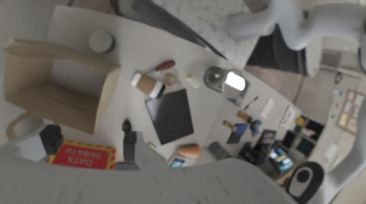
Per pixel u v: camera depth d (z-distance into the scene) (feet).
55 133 0.203
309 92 6.907
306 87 7.180
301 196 0.461
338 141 4.248
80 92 1.183
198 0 1.596
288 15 0.897
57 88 0.973
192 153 1.852
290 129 3.715
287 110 2.953
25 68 0.539
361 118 0.319
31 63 0.597
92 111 1.001
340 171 0.438
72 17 0.865
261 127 2.679
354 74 3.479
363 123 0.297
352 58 3.558
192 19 1.689
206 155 1.993
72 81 1.106
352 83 3.700
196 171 0.171
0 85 0.774
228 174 0.171
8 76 0.371
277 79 6.204
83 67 1.111
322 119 5.673
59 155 0.991
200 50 1.519
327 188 0.384
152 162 0.202
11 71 0.391
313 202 0.383
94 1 2.395
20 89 0.534
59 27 0.840
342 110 4.320
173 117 1.683
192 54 1.504
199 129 1.964
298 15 0.835
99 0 2.440
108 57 1.184
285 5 0.838
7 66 0.340
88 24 0.971
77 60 0.607
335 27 0.506
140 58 1.315
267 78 5.795
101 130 1.423
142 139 0.267
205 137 2.076
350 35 0.408
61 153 1.031
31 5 0.905
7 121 0.995
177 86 1.587
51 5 1.434
